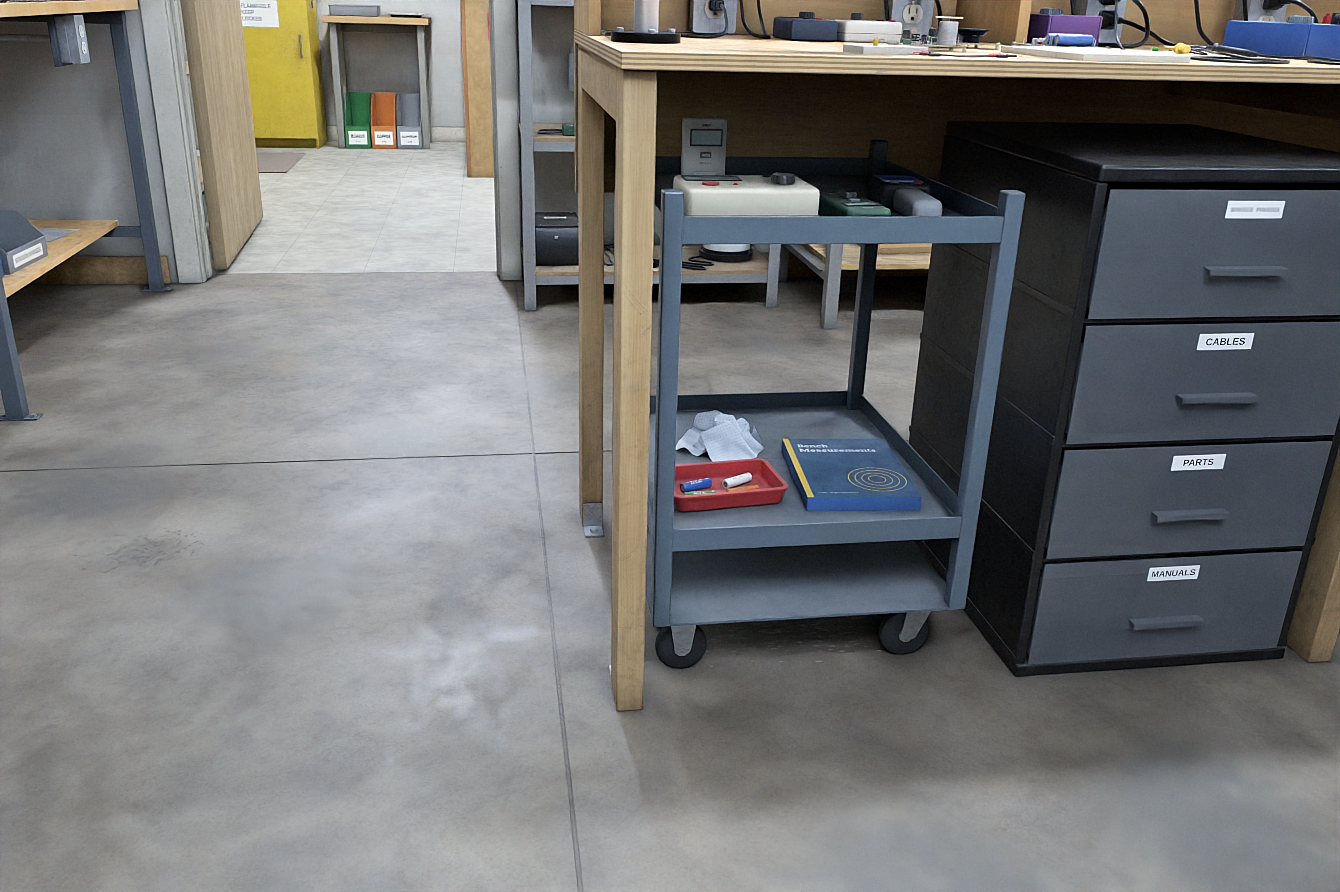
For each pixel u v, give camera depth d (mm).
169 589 1795
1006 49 1441
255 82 6447
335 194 5219
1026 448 1568
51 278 3537
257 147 6626
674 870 1251
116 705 1505
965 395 1767
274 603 1763
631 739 1468
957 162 1768
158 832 1283
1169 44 1745
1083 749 1476
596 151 1794
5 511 2039
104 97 3377
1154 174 1367
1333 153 1533
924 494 1693
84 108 3380
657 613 1532
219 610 1739
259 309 3347
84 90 3361
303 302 3434
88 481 2169
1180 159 1423
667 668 1625
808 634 1724
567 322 3311
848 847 1293
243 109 4251
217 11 3814
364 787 1365
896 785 1397
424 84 6628
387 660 1624
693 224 1338
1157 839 1320
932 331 1892
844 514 1619
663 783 1388
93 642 1646
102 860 1240
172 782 1364
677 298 1367
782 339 3211
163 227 3544
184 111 3460
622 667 1497
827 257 3257
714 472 1711
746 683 1596
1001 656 1669
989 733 1503
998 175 1627
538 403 2654
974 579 1756
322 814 1319
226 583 1817
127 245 3547
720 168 1635
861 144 1934
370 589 1813
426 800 1347
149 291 3502
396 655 1637
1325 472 1582
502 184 3646
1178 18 1938
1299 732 1525
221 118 3783
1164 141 1613
